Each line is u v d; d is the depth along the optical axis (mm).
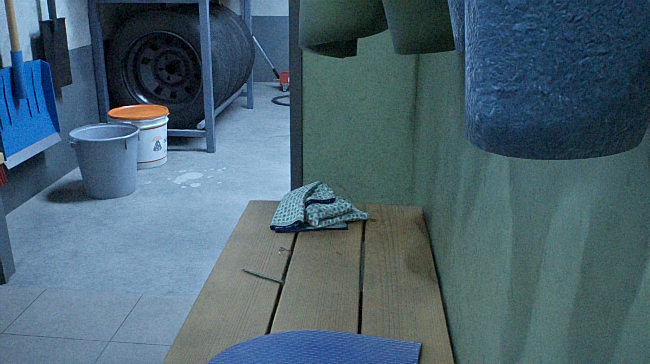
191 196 2453
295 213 975
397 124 1405
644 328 224
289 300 775
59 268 1844
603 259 267
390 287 810
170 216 2251
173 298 1687
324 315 742
